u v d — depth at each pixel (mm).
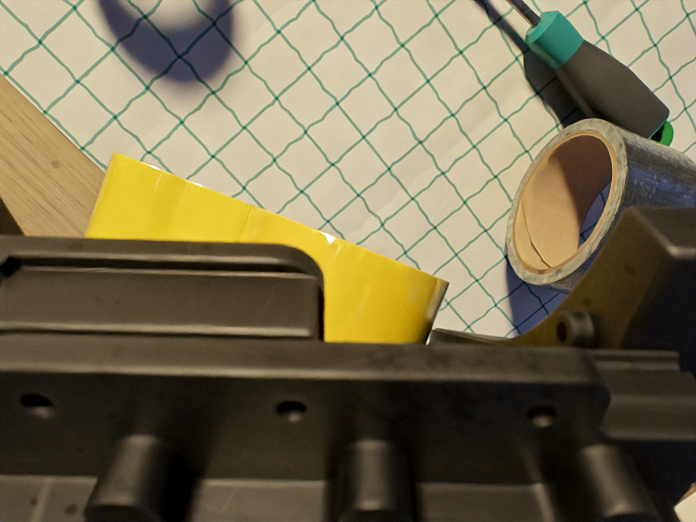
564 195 314
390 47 279
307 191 299
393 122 293
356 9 270
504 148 308
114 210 174
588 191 314
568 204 317
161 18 258
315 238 128
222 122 279
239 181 292
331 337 128
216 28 263
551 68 297
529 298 347
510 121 303
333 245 127
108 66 261
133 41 259
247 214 154
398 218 314
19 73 257
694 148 328
